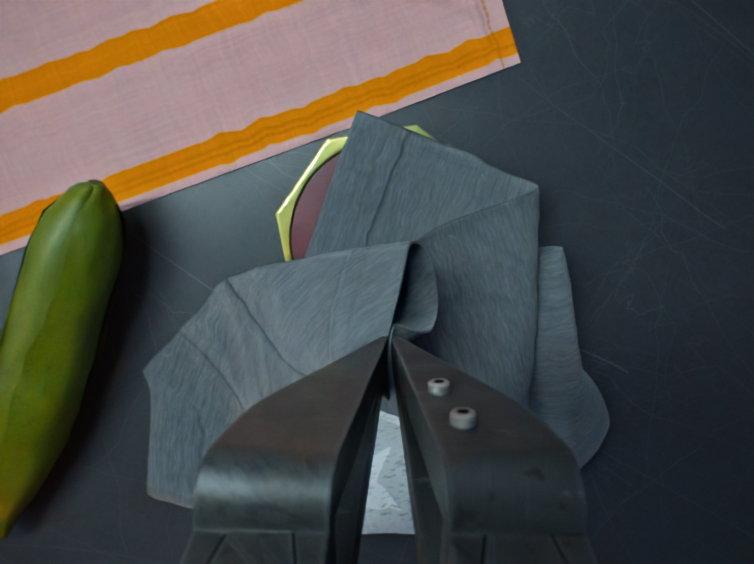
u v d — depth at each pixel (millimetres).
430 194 214
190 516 240
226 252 224
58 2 206
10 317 190
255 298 195
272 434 76
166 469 228
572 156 225
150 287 225
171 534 241
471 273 211
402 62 215
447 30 214
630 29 218
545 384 219
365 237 215
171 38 210
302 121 217
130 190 217
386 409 224
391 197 214
